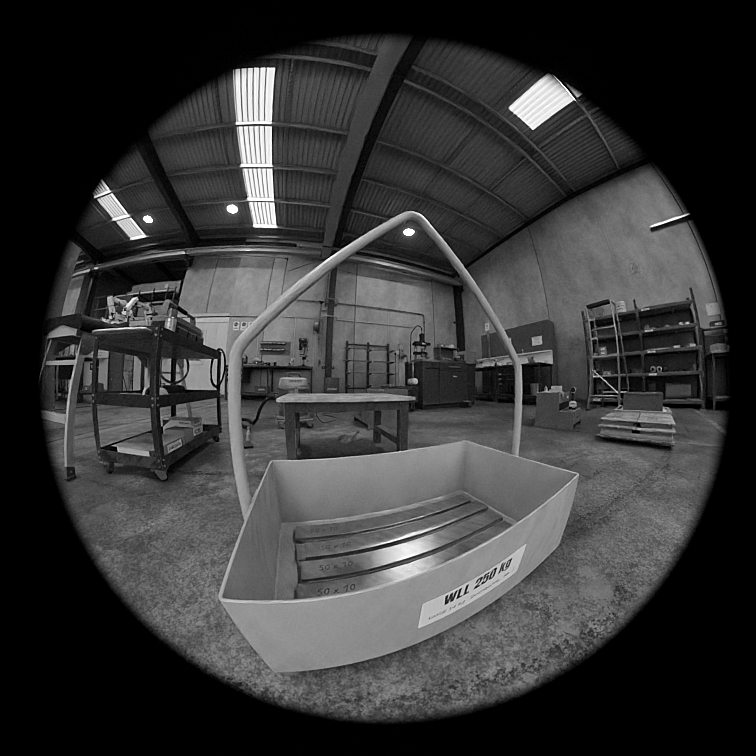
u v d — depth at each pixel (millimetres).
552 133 1563
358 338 6410
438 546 368
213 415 2182
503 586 214
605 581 160
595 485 544
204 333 4664
